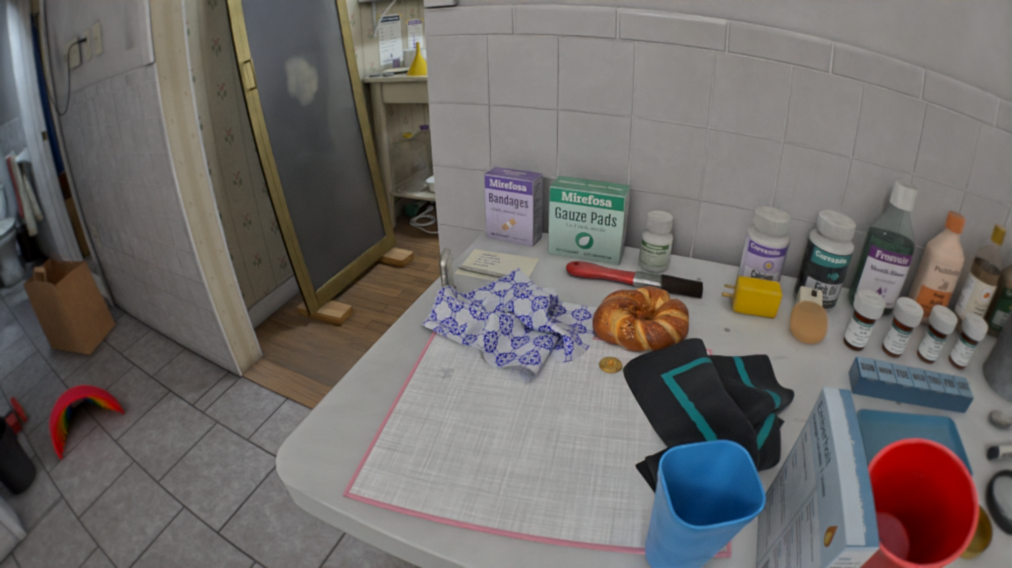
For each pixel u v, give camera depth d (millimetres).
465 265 696
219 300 1409
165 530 959
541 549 327
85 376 1447
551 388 478
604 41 621
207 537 973
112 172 1325
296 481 375
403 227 2548
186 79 1107
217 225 1354
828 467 225
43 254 2450
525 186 696
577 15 615
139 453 1175
